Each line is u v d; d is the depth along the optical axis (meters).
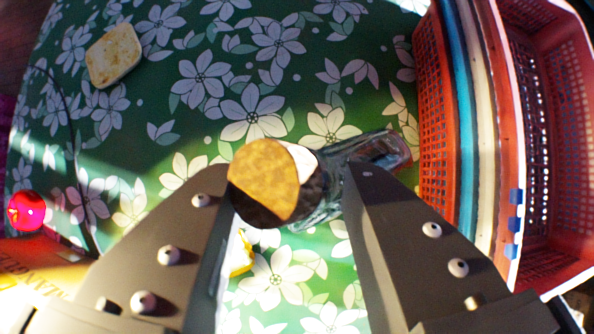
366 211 0.071
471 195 0.206
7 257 0.175
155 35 0.334
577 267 0.170
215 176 0.088
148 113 0.327
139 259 0.052
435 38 0.279
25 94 0.303
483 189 0.200
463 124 0.235
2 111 0.861
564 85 0.248
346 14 0.362
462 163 0.237
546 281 0.165
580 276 0.151
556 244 0.247
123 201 0.314
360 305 0.332
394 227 0.065
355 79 0.354
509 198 0.155
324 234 0.335
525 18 0.248
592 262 0.167
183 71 0.335
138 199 0.317
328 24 0.358
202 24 0.342
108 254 0.052
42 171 0.301
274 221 0.075
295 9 0.355
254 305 0.321
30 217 0.246
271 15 0.351
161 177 0.323
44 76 0.310
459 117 0.245
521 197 0.145
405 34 0.368
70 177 0.308
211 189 0.080
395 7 0.372
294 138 0.340
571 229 0.232
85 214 0.301
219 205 0.073
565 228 0.244
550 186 0.275
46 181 0.301
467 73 0.214
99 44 0.295
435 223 0.066
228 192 0.084
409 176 0.351
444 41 0.248
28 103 0.303
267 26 0.349
